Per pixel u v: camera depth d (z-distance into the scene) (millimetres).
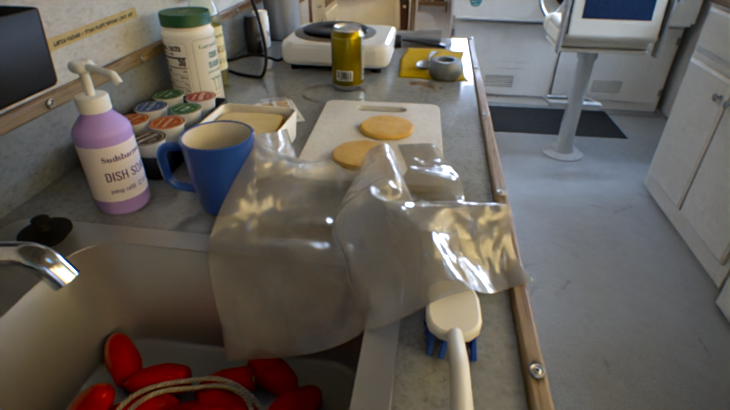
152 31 828
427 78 1013
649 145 2830
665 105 3253
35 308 456
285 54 1041
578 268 1858
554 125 3066
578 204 2260
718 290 1756
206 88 828
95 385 466
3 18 457
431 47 1241
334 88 956
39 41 503
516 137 2916
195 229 536
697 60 2010
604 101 3315
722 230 1739
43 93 605
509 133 2967
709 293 1742
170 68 814
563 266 1868
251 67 1077
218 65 841
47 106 594
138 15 785
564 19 2110
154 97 769
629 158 2680
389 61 1038
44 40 510
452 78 990
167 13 772
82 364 523
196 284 526
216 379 492
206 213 564
